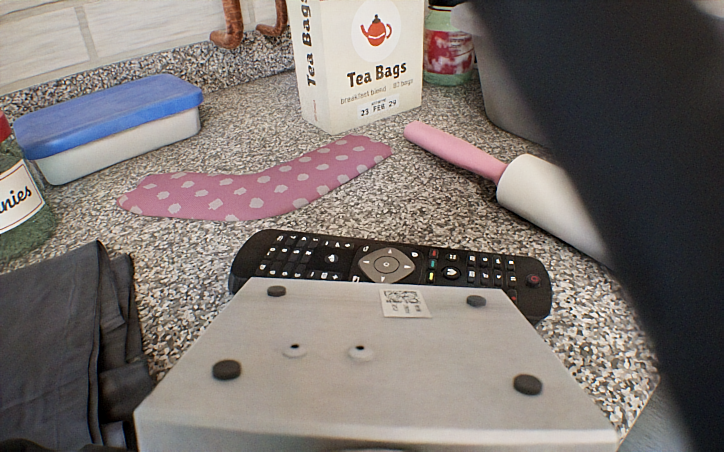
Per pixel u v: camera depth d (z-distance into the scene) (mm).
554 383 86
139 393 199
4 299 249
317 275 241
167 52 531
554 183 275
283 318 114
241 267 250
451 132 443
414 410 77
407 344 102
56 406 186
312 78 439
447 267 240
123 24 493
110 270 276
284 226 319
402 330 109
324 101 437
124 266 279
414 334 107
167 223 330
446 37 522
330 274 241
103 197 368
